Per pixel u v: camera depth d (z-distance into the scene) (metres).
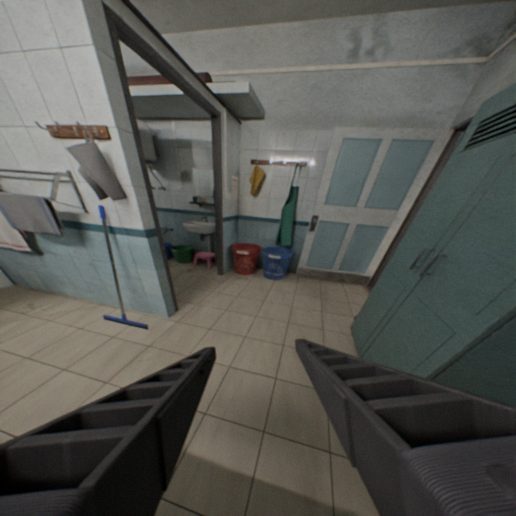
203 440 0.817
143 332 1.407
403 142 1.642
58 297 1.754
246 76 1.732
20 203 1.046
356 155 1.756
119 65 0.798
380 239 2.137
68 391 0.968
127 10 0.776
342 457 0.797
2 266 1.772
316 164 1.977
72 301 1.711
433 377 0.659
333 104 1.698
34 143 0.983
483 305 0.531
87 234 1.264
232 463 0.754
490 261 0.544
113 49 0.764
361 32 1.443
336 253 2.340
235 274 2.583
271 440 0.835
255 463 0.759
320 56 1.559
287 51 1.587
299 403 0.997
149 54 0.903
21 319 1.442
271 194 2.250
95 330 1.390
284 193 2.209
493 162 0.620
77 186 1.069
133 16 0.802
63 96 0.824
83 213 1.170
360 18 1.409
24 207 1.056
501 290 0.496
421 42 1.403
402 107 1.608
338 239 2.232
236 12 1.453
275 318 1.694
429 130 1.564
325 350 0.078
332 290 2.331
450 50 1.393
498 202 0.567
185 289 2.079
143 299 1.526
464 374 0.612
